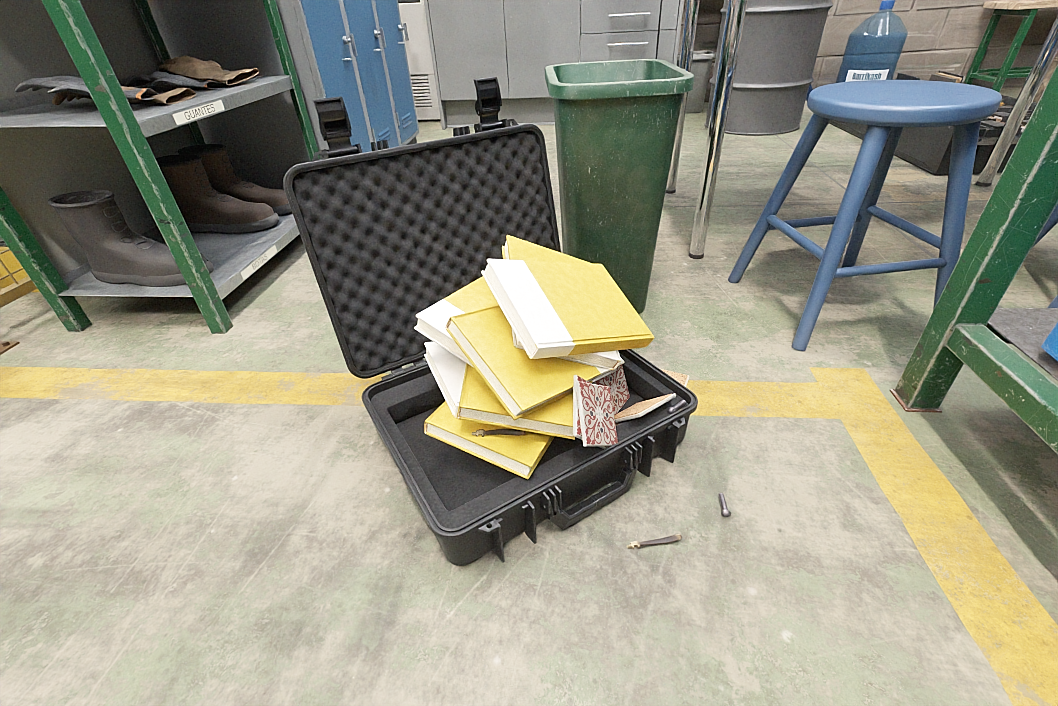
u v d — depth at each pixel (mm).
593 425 705
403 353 919
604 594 651
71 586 698
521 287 735
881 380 970
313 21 1488
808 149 1060
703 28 3028
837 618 617
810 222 1204
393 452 747
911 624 609
